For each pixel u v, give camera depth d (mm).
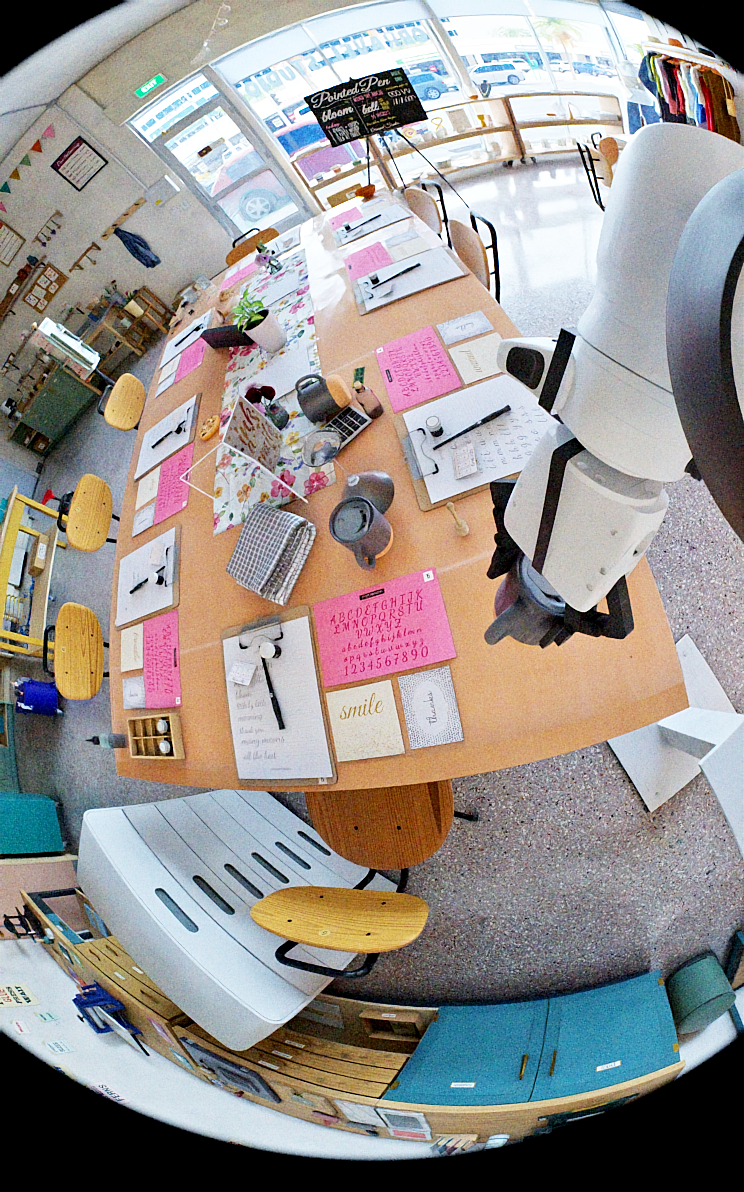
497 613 366
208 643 806
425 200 1161
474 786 1136
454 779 1172
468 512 655
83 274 2805
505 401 686
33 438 4528
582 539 208
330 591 718
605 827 895
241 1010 345
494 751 515
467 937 900
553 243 1764
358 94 1271
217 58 908
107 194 2018
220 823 1050
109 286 3136
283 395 963
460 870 1033
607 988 489
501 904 920
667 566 1087
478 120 2049
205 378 1214
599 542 197
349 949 416
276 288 1250
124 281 3170
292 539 713
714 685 878
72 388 3836
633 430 137
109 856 618
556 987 638
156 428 1244
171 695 808
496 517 306
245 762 669
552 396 171
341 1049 464
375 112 1431
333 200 2735
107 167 1697
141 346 3743
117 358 4168
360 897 604
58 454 4328
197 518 956
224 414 1063
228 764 689
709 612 969
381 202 1272
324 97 1277
